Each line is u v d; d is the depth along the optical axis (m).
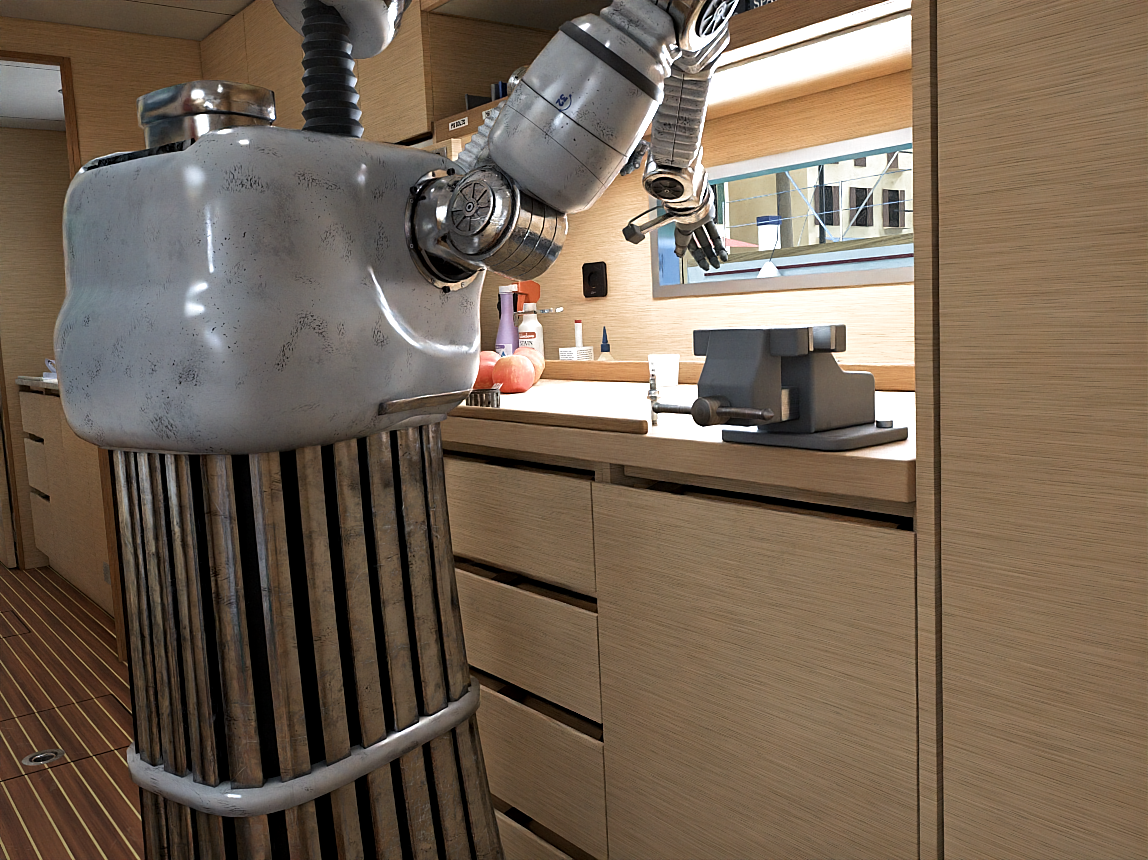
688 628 1.208
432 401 1.046
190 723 0.944
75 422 0.963
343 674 1.010
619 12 0.942
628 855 1.348
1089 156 0.788
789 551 1.071
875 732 1.007
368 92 2.470
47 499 4.506
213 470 0.901
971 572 0.905
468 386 1.097
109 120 3.198
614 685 1.333
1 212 4.566
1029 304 0.838
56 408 4.012
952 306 0.893
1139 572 0.790
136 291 0.893
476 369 1.107
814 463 1.017
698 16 0.931
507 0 2.192
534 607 1.463
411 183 1.012
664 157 1.217
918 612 0.953
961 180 0.874
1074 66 0.789
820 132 1.919
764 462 1.070
